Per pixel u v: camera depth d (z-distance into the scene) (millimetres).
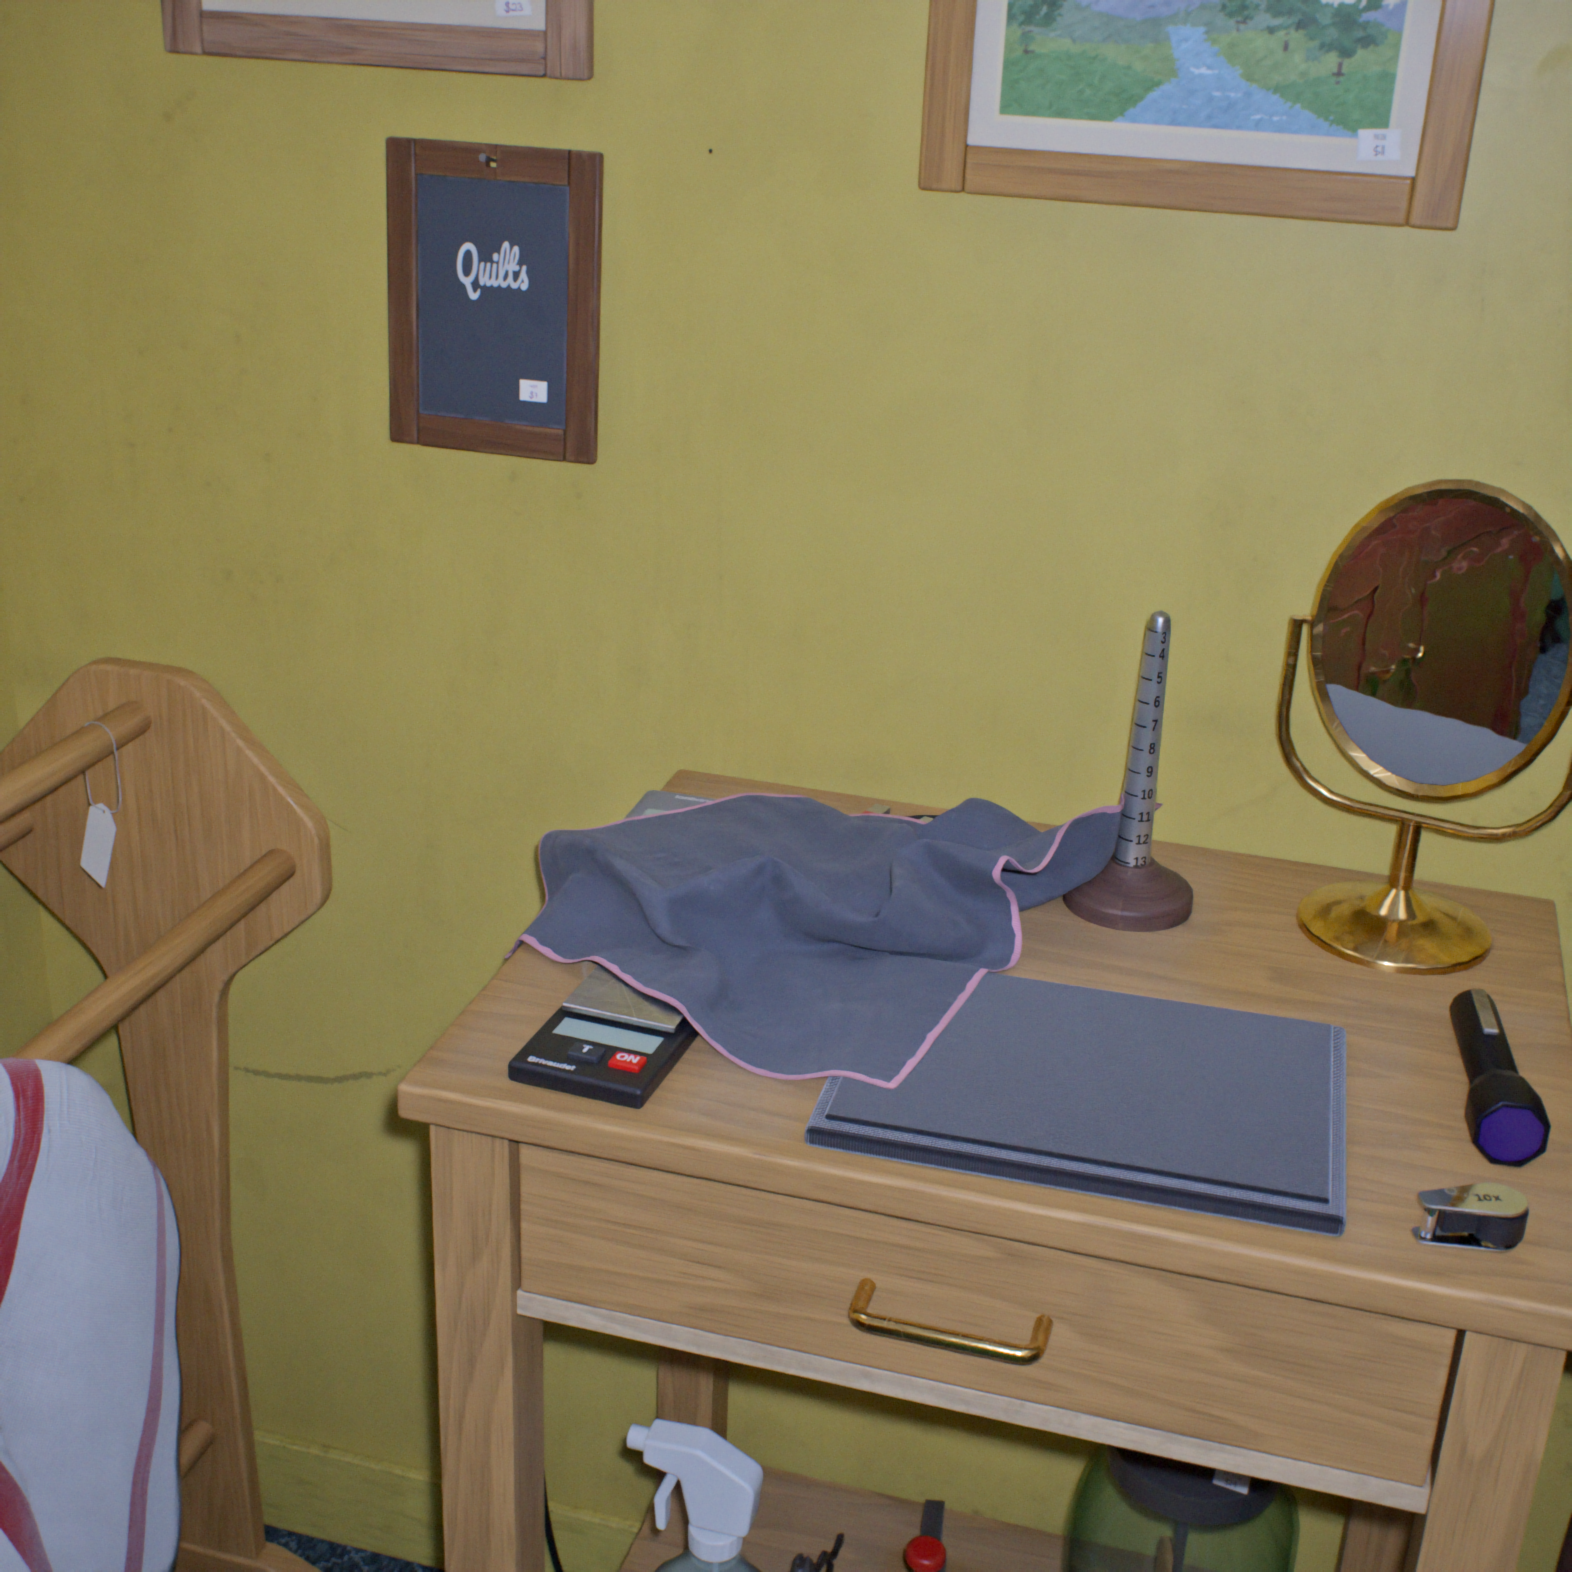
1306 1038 1101
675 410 1363
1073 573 1329
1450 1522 991
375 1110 1658
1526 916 1284
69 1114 1173
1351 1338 972
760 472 1363
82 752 1354
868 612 1379
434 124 1336
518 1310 1114
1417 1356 966
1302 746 1330
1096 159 1214
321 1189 1705
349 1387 1781
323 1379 1786
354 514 1459
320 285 1400
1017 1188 989
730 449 1363
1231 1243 955
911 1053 1067
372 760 1533
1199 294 1243
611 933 1182
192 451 1477
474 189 1336
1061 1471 1602
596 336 1344
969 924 1198
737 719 1436
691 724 1447
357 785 1545
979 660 1370
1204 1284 984
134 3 1362
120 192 1416
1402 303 1212
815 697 1413
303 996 1634
